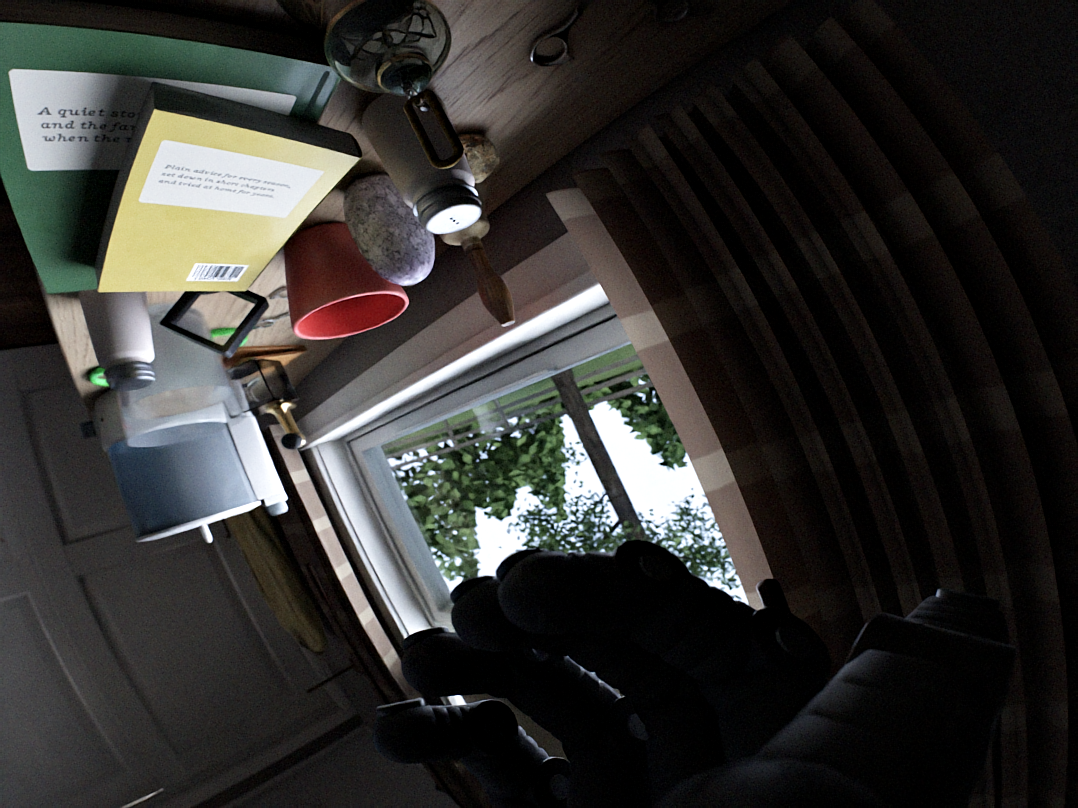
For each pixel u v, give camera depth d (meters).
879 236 0.189
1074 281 0.184
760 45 0.263
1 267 0.867
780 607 0.225
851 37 0.172
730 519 0.279
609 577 0.061
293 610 1.112
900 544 0.209
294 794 1.133
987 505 0.176
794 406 0.238
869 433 0.219
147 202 0.189
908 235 0.184
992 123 0.189
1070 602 0.157
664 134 0.265
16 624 0.961
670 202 0.256
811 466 0.236
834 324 0.228
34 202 0.168
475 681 0.068
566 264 0.413
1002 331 0.169
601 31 0.233
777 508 0.263
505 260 0.475
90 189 0.181
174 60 0.136
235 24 0.152
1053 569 0.153
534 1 0.197
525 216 0.444
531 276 0.443
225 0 0.139
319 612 1.333
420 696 0.812
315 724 1.400
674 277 0.284
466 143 0.301
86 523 1.224
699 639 0.057
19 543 1.067
